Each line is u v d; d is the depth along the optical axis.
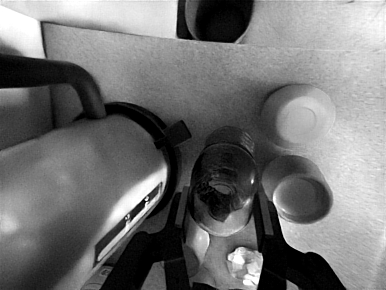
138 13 0.559
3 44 0.269
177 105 0.287
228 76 0.263
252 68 0.255
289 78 0.249
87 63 0.301
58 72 0.192
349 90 0.239
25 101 0.296
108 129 0.232
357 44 0.969
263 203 0.157
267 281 0.110
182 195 0.165
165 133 0.258
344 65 0.235
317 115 0.197
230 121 0.277
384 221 0.269
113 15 0.462
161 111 0.295
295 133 0.206
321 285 0.114
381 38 0.954
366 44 0.965
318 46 0.997
